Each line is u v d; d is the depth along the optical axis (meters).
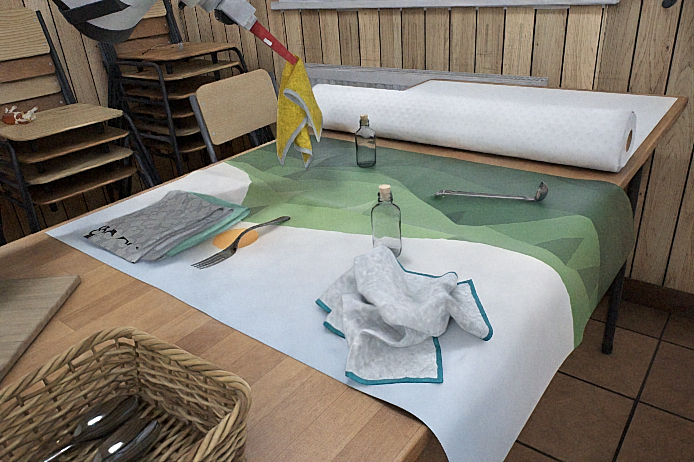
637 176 1.324
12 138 1.719
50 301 0.674
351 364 0.518
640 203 1.688
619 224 0.845
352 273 0.644
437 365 0.524
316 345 0.576
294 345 0.579
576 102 1.389
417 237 0.778
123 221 0.875
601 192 0.867
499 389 0.540
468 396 0.505
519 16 1.691
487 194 0.883
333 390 0.515
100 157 1.969
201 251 0.790
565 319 0.668
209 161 3.019
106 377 0.509
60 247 0.838
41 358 0.591
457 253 0.731
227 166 1.127
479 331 0.546
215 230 0.838
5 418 0.440
